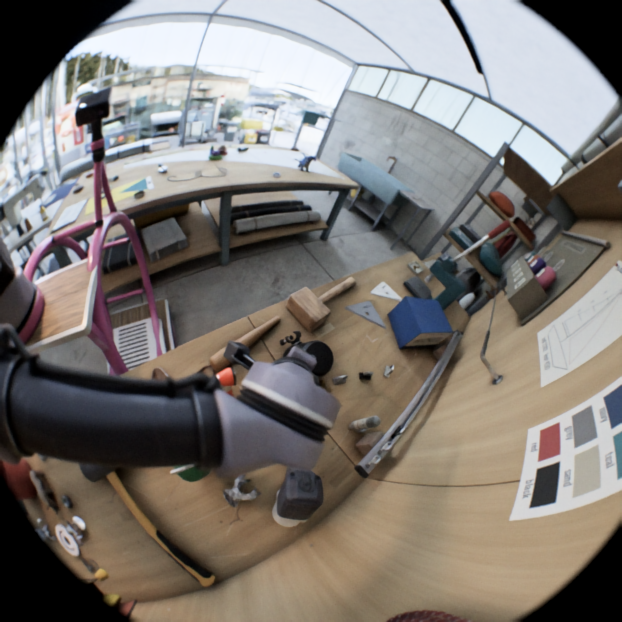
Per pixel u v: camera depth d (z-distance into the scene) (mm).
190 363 435
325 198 3261
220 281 1598
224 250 1568
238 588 118
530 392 227
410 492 262
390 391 597
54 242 256
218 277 1612
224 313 1457
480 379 434
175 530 188
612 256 123
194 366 436
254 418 110
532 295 393
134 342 829
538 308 381
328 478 395
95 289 296
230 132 3818
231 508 280
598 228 195
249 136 3689
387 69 1861
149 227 1246
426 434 422
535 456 124
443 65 1020
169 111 3037
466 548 85
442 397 539
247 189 1273
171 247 1276
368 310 759
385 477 365
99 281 317
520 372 298
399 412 564
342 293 764
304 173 1584
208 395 108
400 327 714
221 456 94
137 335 859
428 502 208
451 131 1919
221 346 494
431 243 1175
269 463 117
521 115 959
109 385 67
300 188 1582
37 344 130
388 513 239
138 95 1821
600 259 170
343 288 738
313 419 137
